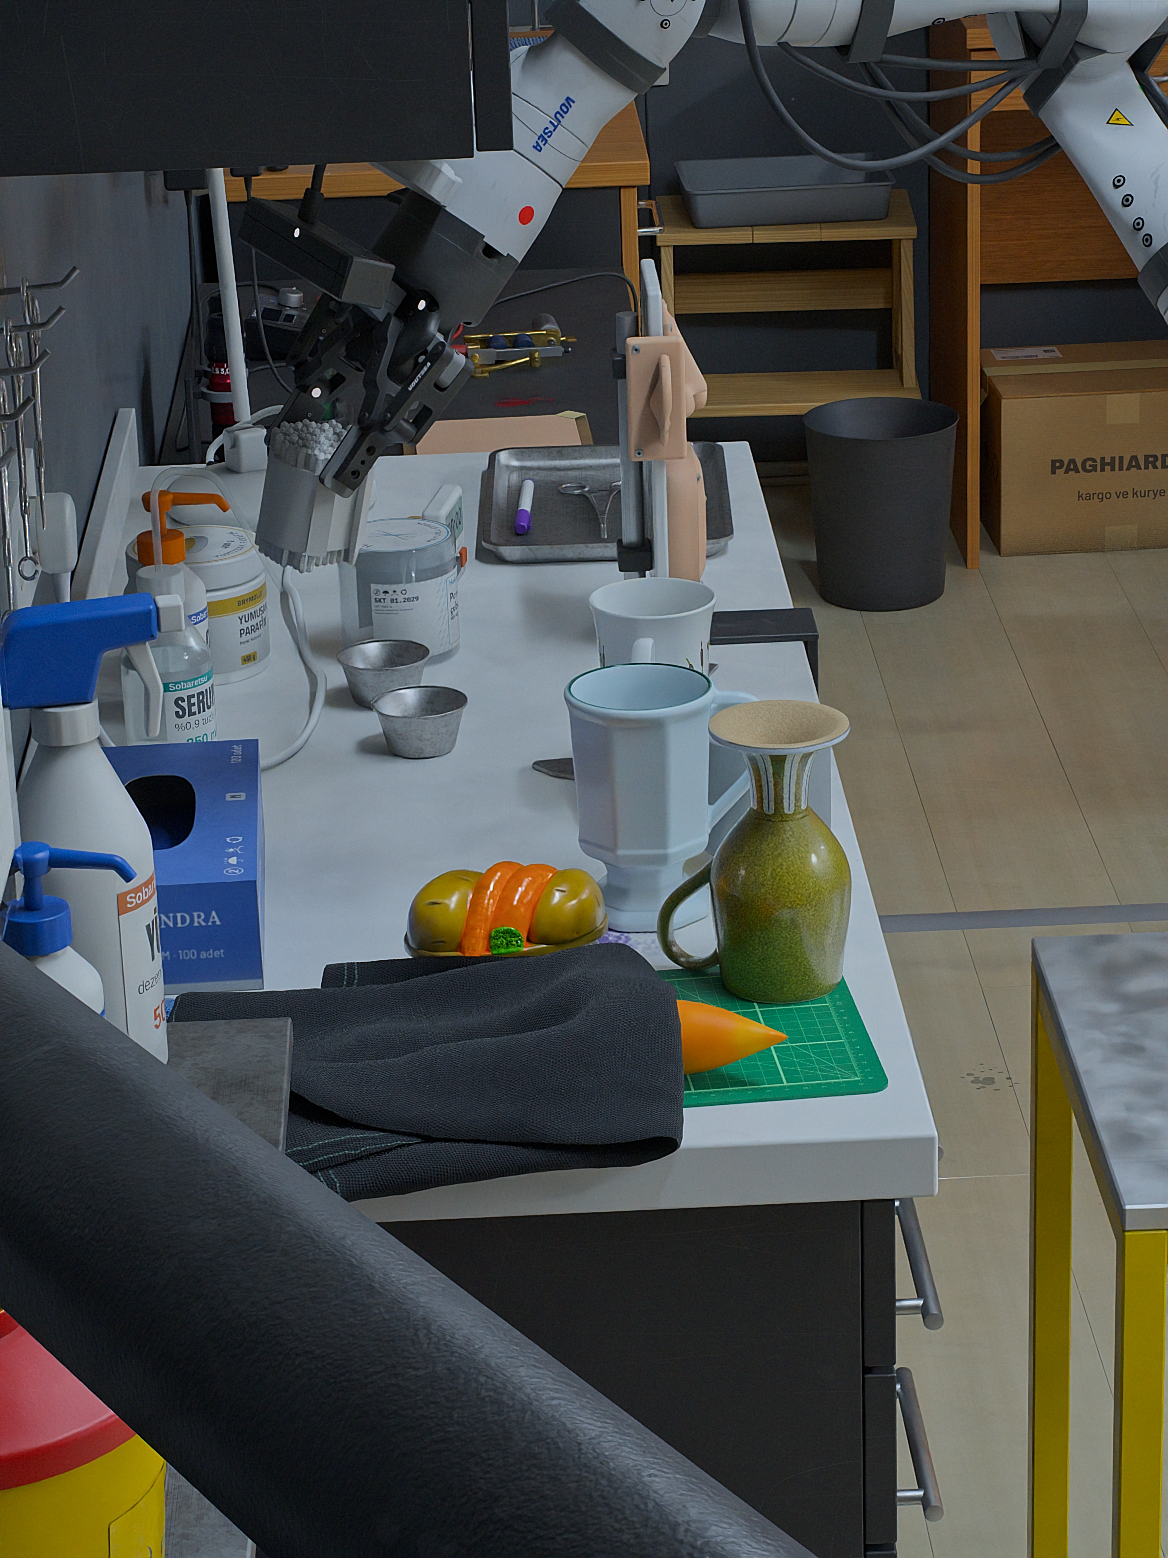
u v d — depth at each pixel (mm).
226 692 2794
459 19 1904
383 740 2693
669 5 2263
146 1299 268
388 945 2364
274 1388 255
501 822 2545
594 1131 2086
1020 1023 4412
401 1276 261
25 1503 1350
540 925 2267
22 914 1828
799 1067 2181
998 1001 4469
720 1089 2159
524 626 2908
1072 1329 3762
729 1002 2266
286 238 2262
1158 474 5951
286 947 2367
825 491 5721
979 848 4897
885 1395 2176
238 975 2305
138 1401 269
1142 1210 2295
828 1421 2177
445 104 1918
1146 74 2495
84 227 3113
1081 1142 4131
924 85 6163
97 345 3179
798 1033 2223
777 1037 2148
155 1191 275
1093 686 5432
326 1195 274
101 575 2960
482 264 2282
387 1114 2100
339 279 2213
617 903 2376
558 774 2616
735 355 6302
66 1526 1363
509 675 2808
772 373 6039
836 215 5931
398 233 2286
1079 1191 4028
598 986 2166
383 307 2289
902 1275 3873
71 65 1906
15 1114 289
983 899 4746
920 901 4747
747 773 2367
